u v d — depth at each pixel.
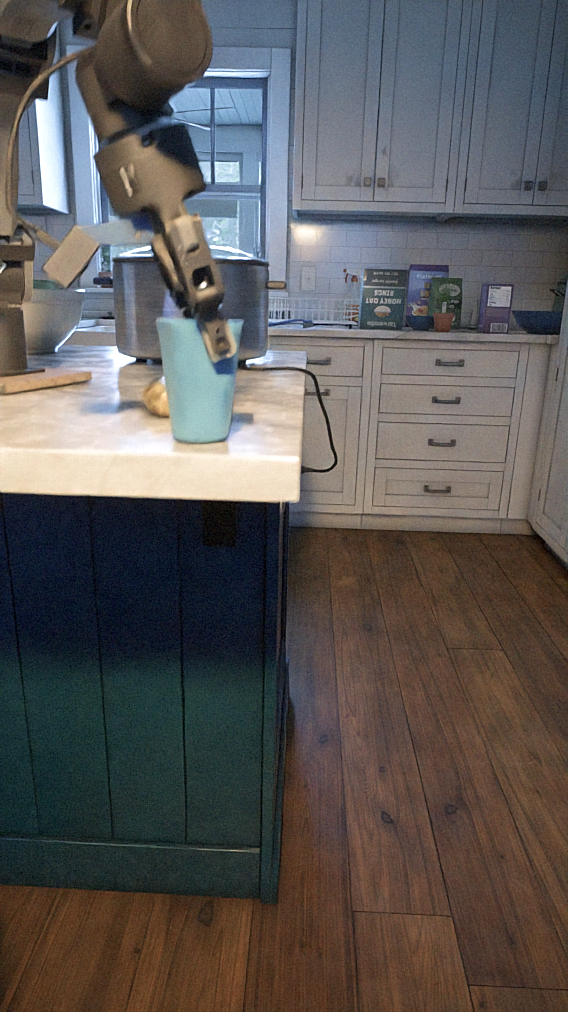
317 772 1.503
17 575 1.016
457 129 2.771
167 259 0.494
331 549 2.851
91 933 1.108
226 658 1.045
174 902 1.169
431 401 2.853
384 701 1.777
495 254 3.230
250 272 1.145
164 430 0.604
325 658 1.983
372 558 2.763
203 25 0.413
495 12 2.638
